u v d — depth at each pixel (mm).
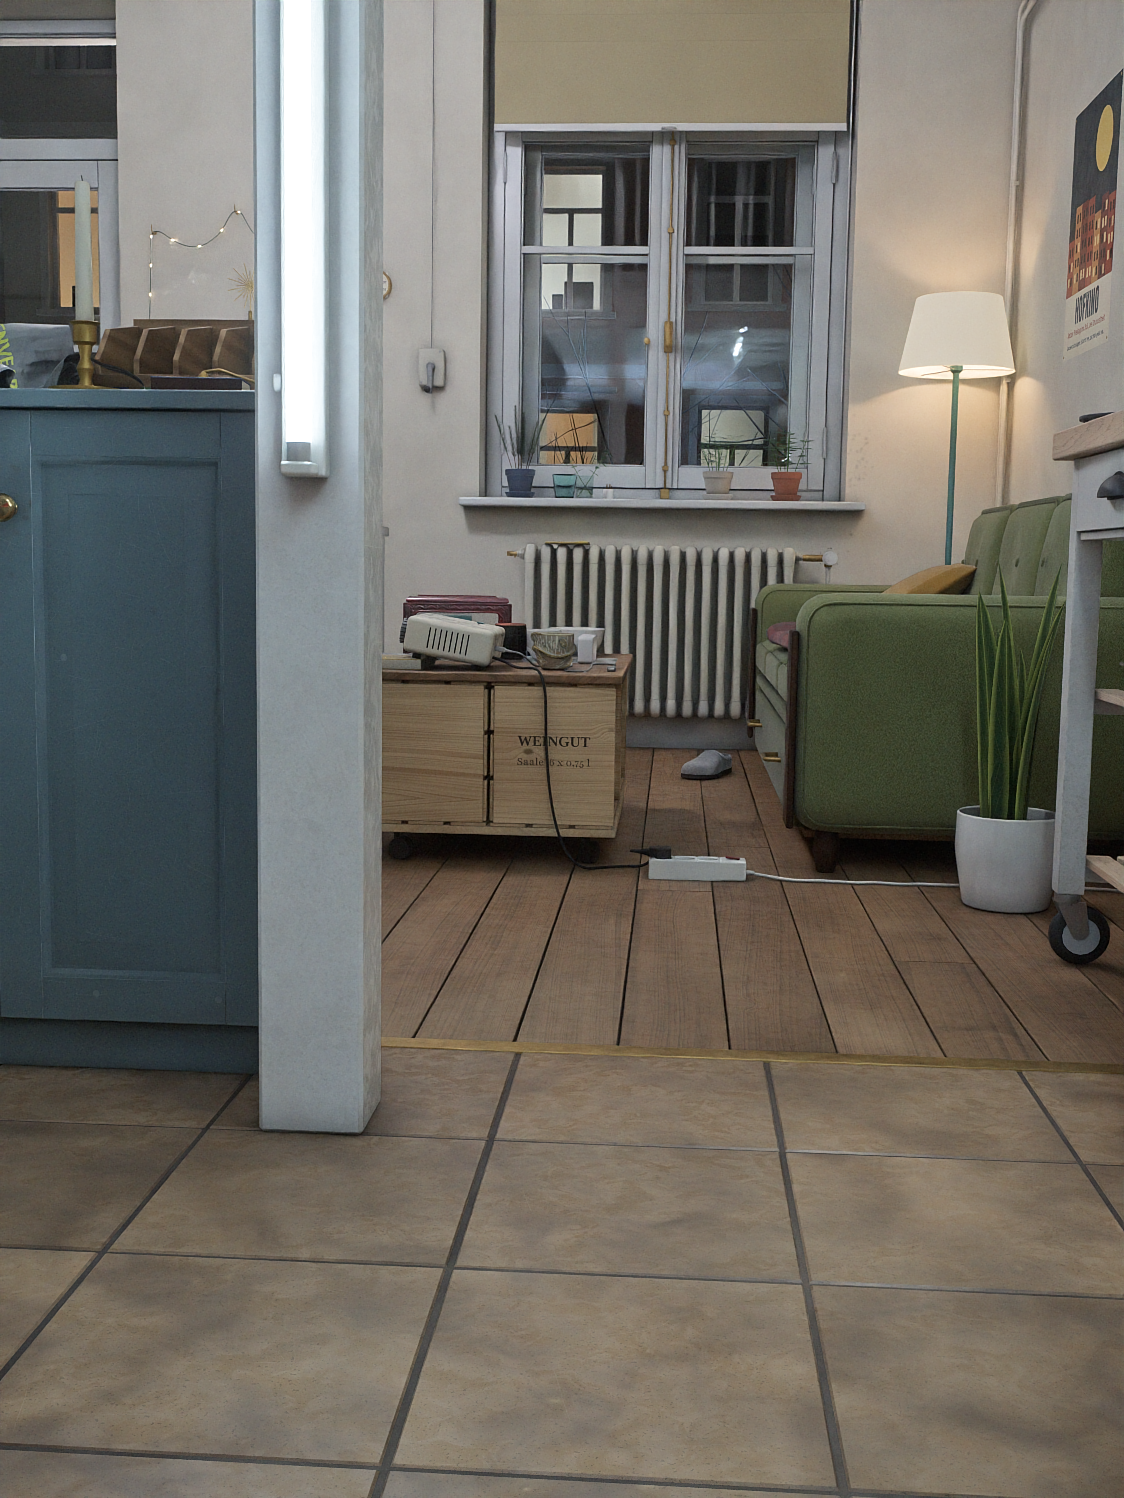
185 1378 1264
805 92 5480
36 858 1968
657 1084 1997
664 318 5695
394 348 5621
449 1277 1454
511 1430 1195
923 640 3264
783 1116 1888
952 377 5472
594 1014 2303
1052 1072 2071
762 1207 1619
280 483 1722
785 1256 1505
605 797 3375
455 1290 1424
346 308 1696
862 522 5577
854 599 3295
